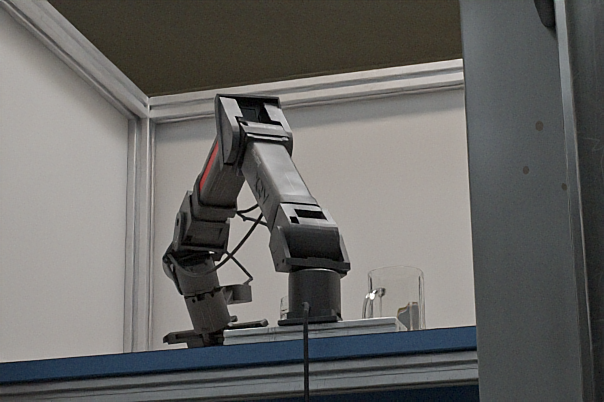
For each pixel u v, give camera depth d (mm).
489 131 1278
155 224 2769
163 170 2797
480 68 1297
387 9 4980
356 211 2670
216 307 2260
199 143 2793
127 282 2706
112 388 1803
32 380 1818
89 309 2549
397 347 1704
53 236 2442
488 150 1273
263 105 2127
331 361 1731
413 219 2636
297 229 1802
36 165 2407
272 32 5138
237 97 2109
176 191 2777
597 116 295
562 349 1206
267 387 1743
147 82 5537
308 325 1754
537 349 1212
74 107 2574
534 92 1277
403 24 5093
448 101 2683
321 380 1728
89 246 2576
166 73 5460
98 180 2641
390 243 2635
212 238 2248
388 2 4930
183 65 5393
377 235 2646
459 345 1686
